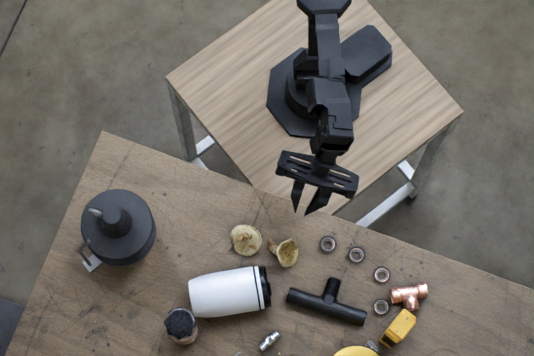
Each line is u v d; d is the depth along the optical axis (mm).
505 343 2148
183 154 3033
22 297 3070
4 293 3072
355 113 2429
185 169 2234
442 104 2445
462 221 3135
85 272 2179
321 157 1967
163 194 2221
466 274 2183
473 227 3130
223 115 2435
